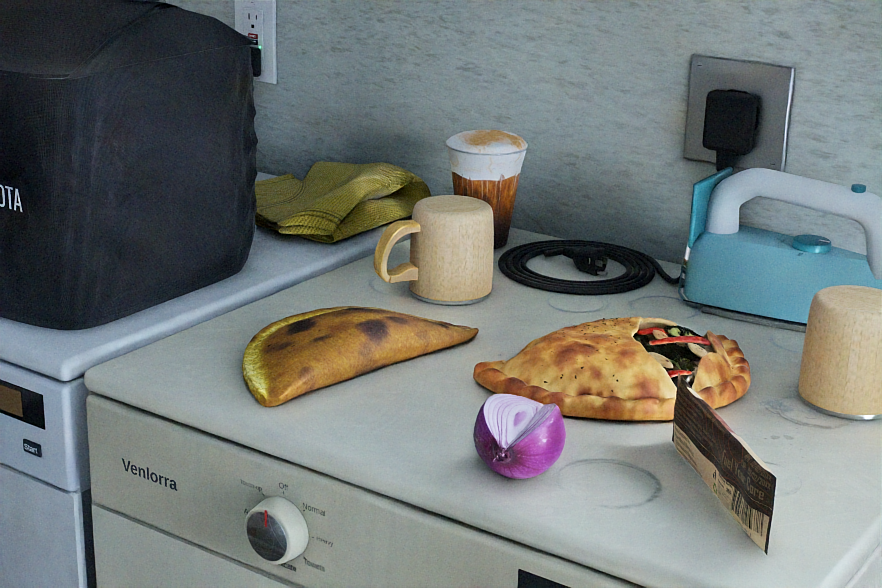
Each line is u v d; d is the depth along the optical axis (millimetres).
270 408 1222
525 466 1082
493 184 1611
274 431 1180
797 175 1443
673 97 1622
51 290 1352
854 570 1017
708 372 1251
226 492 1221
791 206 1576
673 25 1599
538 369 1245
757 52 1552
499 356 1346
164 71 1373
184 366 1303
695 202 1459
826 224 1559
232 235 1508
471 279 1467
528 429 1085
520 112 1742
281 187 1833
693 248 1473
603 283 1532
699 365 1250
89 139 1312
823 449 1175
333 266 1613
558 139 1722
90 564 1387
